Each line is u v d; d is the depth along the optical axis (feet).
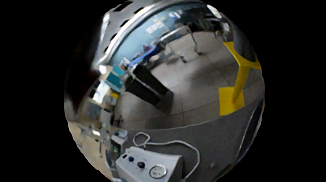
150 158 0.676
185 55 6.624
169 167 0.462
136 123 6.152
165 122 4.410
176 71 6.202
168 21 8.235
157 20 7.996
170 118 4.342
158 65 9.139
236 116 0.504
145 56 8.613
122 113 9.285
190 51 6.467
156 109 5.460
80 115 5.938
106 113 11.095
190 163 0.554
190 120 3.520
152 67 10.057
